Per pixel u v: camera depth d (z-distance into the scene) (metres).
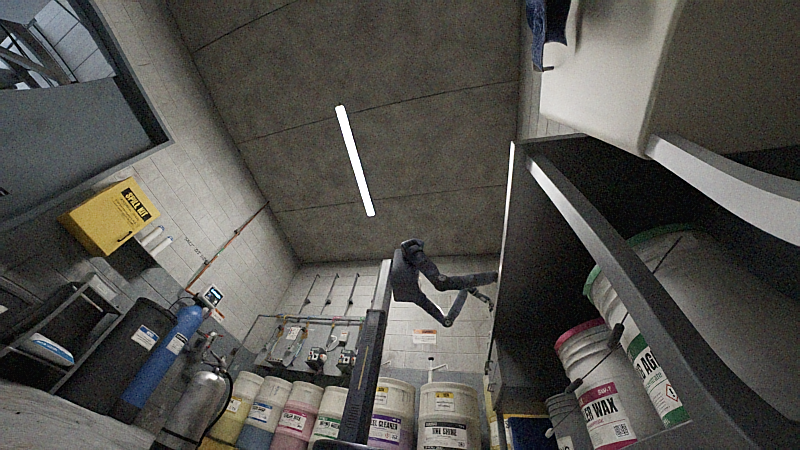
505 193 2.937
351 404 0.983
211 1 2.100
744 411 0.156
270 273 3.679
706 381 0.176
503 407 1.234
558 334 1.150
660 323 0.231
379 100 2.524
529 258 0.877
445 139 2.664
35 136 1.344
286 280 4.043
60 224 1.400
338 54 2.301
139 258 1.955
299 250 4.288
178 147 2.373
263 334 3.363
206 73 2.589
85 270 1.539
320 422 1.872
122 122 1.942
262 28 2.229
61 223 1.396
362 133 2.784
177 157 2.362
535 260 0.878
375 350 1.177
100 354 1.343
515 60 2.070
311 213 3.692
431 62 2.217
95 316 1.569
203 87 2.668
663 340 0.224
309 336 2.879
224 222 2.927
